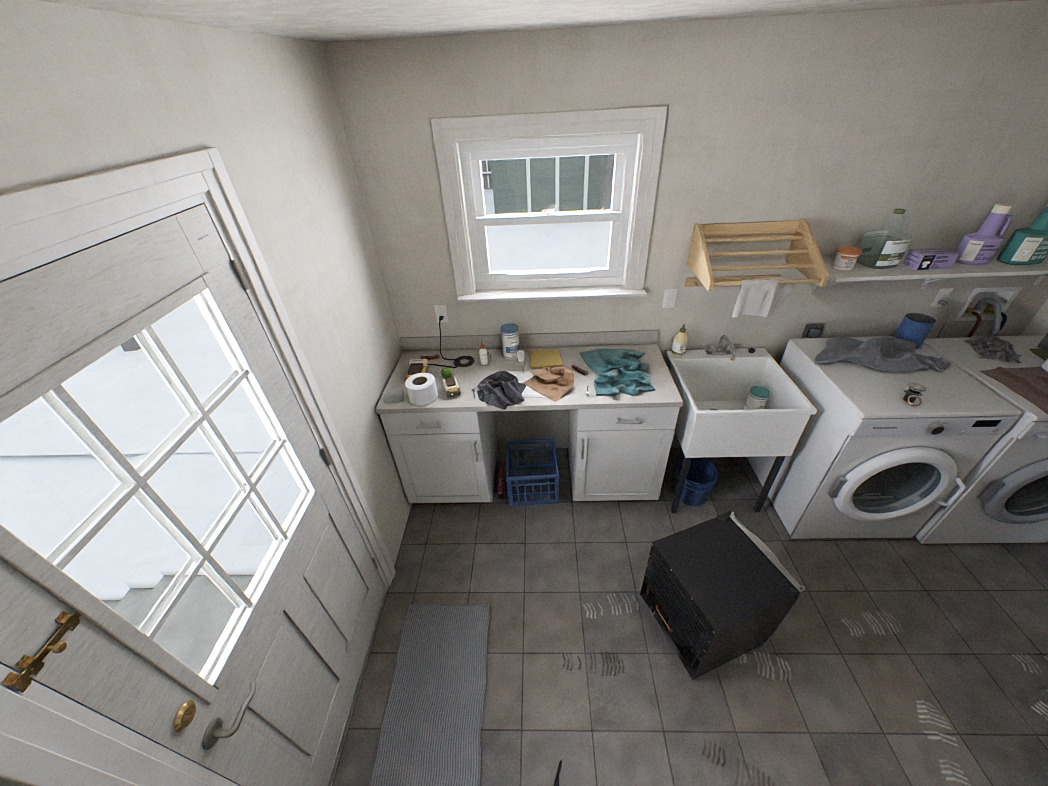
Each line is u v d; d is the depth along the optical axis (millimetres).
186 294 1056
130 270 919
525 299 2386
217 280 1167
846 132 1932
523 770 1720
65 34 801
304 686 1540
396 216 2193
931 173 2026
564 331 2584
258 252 1310
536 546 2534
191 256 1082
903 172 2026
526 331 2589
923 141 1947
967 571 2295
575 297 2373
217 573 1152
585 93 1862
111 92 885
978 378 2078
